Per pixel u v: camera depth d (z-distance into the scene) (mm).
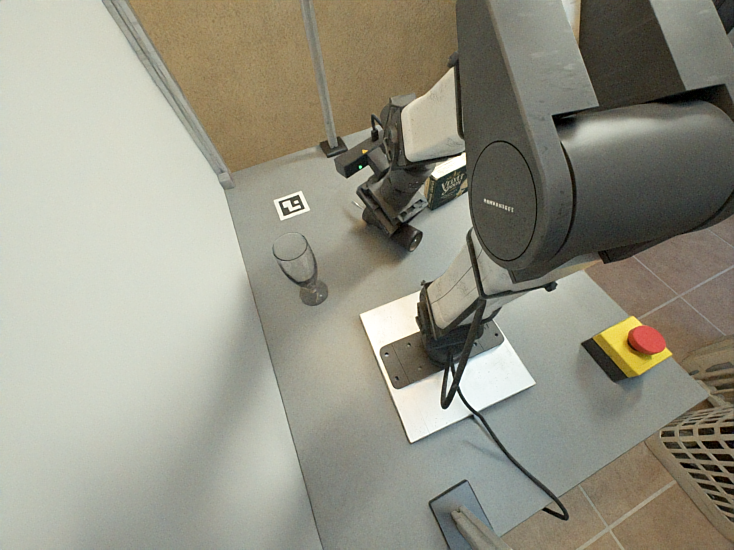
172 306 258
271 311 533
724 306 1294
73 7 321
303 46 1139
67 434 130
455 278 267
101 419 149
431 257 578
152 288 240
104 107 292
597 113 116
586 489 986
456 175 590
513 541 927
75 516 120
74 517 120
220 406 267
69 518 118
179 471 185
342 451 415
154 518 154
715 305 1298
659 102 117
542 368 461
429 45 1348
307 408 446
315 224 636
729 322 1256
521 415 428
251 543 227
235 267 514
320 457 412
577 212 103
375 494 388
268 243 615
